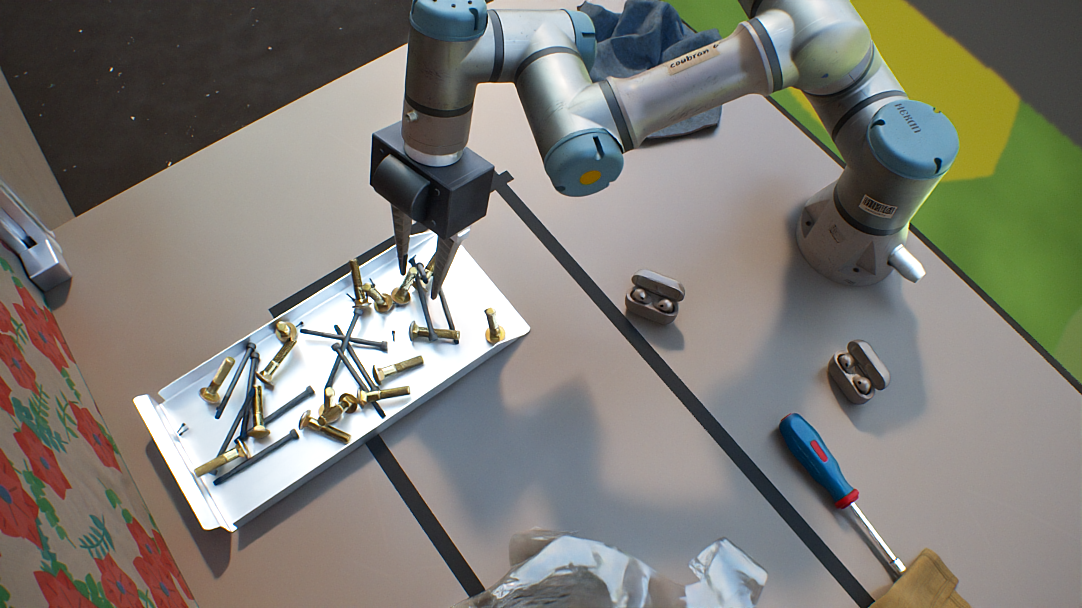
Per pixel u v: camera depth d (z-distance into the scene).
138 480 0.794
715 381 0.858
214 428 0.821
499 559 0.767
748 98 1.049
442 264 0.822
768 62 0.611
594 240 0.940
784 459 0.818
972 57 11.034
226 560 0.760
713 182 0.983
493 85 1.050
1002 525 0.787
